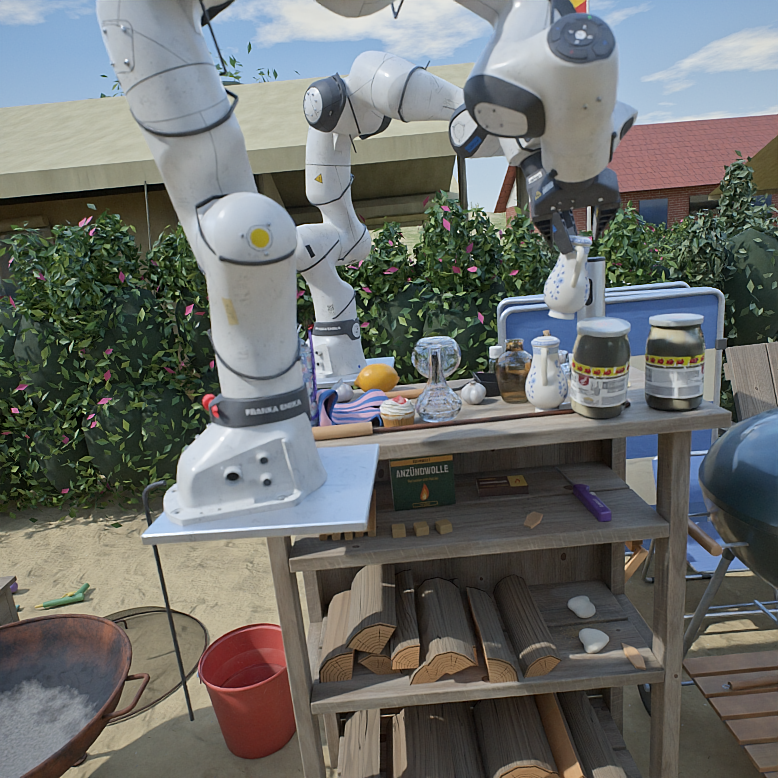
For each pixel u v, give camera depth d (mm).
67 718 1447
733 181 3294
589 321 991
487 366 3146
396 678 1211
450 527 1124
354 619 1257
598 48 594
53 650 1603
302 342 1244
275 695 1569
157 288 3111
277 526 685
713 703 1420
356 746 1420
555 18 675
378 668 1222
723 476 1194
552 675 1179
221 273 650
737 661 1546
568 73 604
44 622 1616
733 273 2873
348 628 1264
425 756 1342
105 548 2943
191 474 722
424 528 1121
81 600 2479
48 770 1147
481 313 3079
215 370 3286
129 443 3109
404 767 1355
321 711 1171
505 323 1985
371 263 3169
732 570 1792
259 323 701
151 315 3066
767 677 1458
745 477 1141
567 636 1288
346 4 643
